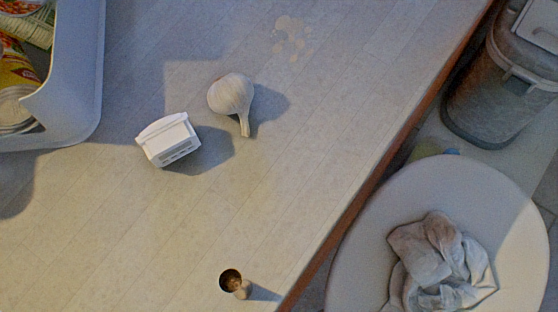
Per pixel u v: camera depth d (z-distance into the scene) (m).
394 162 1.556
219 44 0.657
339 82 0.637
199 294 0.547
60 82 0.534
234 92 0.570
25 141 0.602
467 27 0.665
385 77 0.639
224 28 0.666
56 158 0.603
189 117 0.621
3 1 0.525
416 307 0.799
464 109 1.462
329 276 0.833
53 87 0.523
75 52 0.580
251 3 0.680
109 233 0.571
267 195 0.585
